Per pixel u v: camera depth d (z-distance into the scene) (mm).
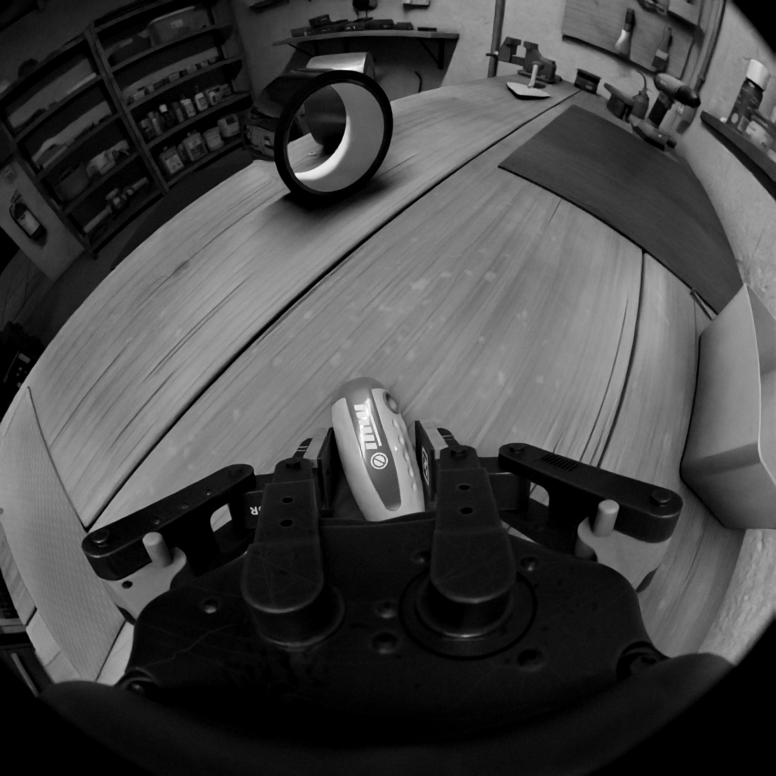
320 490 91
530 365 151
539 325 164
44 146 931
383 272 190
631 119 523
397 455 106
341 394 122
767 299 118
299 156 290
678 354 143
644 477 108
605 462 119
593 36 500
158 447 137
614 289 175
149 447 139
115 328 185
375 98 177
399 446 109
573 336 158
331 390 152
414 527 52
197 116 1772
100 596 80
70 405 151
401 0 842
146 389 157
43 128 891
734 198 196
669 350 145
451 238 204
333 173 241
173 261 216
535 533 61
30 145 870
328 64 201
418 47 1063
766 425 73
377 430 110
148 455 136
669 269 183
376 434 110
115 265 729
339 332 170
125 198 1977
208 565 54
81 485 120
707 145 285
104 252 1763
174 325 181
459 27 847
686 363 138
